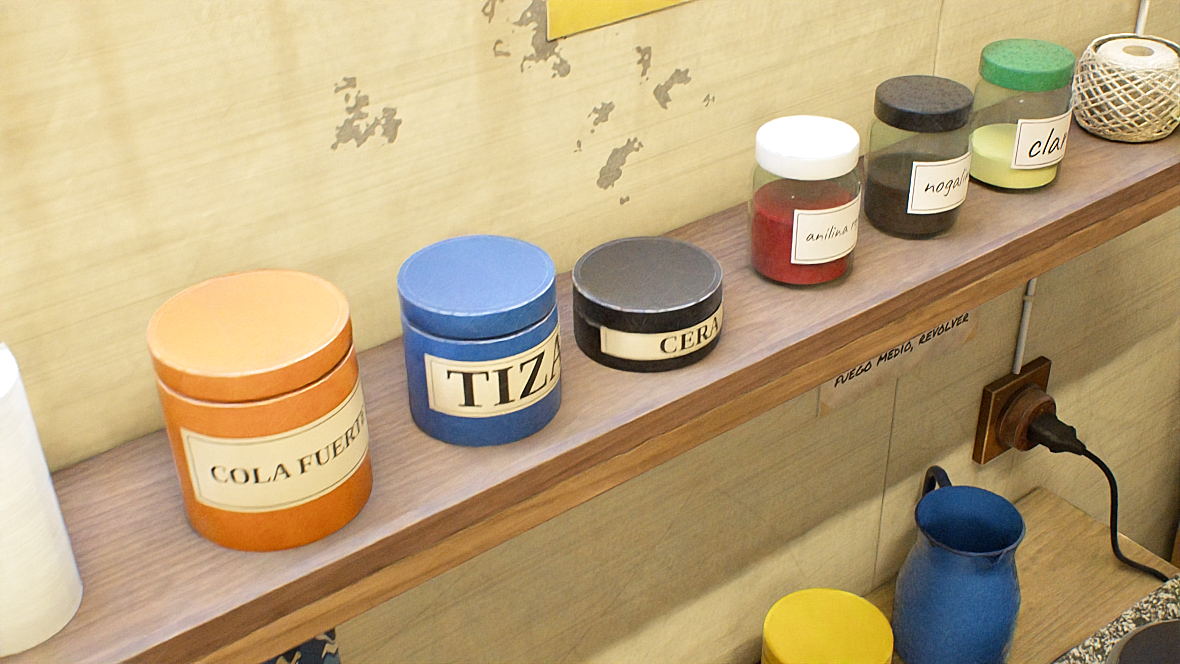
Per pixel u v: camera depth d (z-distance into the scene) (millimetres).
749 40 893
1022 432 1276
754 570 1166
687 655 1158
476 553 678
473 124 786
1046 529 1365
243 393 604
